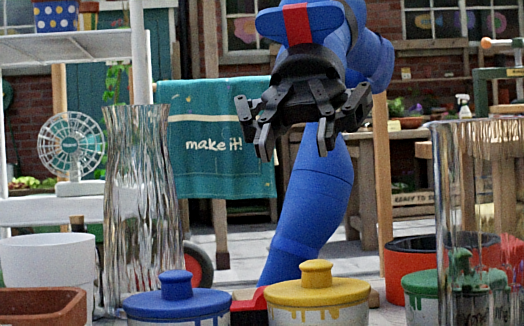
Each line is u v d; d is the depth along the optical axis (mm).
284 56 908
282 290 662
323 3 906
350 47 1038
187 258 4338
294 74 901
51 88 8105
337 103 877
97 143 1994
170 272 651
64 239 655
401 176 8445
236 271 5310
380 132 2547
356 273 5006
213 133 2495
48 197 2049
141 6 1512
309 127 1331
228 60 8243
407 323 674
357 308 645
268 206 8148
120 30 1507
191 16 8164
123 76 7603
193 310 617
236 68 8296
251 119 845
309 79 898
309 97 864
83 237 648
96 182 2033
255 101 893
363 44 1191
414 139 8362
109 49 1854
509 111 2284
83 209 1692
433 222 7110
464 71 8474
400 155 8447
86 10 1751
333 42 938
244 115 852
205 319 623
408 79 8278
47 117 8095
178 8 8249
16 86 8070
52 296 530
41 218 1552
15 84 8071
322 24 910
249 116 849
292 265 1295
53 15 1560
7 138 8052
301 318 636
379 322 765
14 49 1651
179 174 2480
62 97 2660
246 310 738
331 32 913
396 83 8458
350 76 1352
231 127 2490
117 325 803
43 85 8097
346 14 1019
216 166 2493
